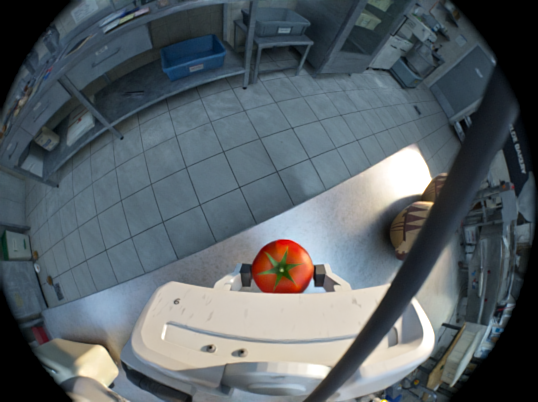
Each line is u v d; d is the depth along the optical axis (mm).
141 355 55
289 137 1347
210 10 875
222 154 1243
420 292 304
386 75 1906
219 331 81
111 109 943
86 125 833
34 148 624
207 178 1194
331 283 131
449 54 1234
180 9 450
